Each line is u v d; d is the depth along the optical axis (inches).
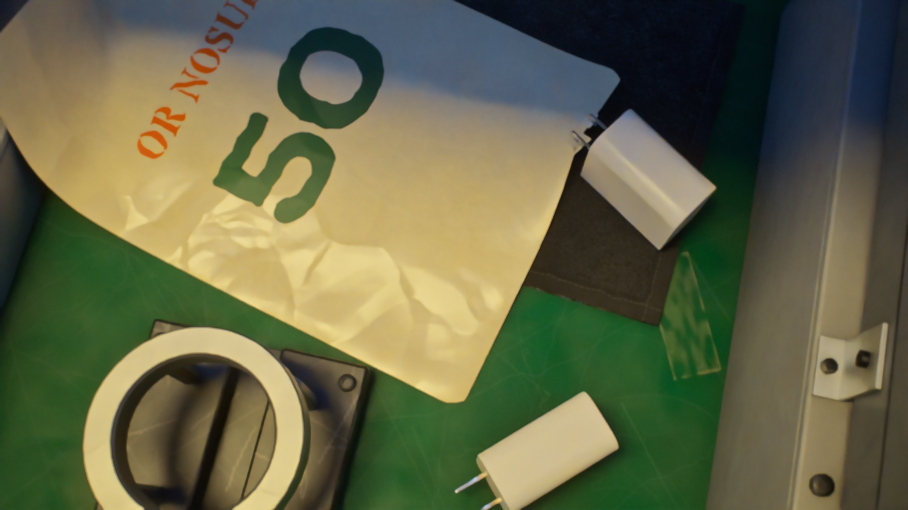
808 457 13.56
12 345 18.75
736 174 19.90
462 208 19.41
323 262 19.15
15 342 18.77
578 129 19.20
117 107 19.82
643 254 19.25
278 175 19.54
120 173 19.45
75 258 19.23
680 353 18.90
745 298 18.55
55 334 18.82
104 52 19.91
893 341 12.45
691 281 19.29
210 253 19.21
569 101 19.68
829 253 14.35
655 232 18.49
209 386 17.89
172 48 20.24
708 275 19.32
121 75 20.03
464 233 19.27
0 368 18.63
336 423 17.75
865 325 13.51
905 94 13.91
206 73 20.11
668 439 18.46
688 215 17.69
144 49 20.23
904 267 12.61
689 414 18.59
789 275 15.98
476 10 20.63
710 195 18.21
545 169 19.28
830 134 15.43
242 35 20.35
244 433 18.26
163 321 18.22
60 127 18.88
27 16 17.58
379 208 19.38
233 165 19.58
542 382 18.71
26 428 18.34
